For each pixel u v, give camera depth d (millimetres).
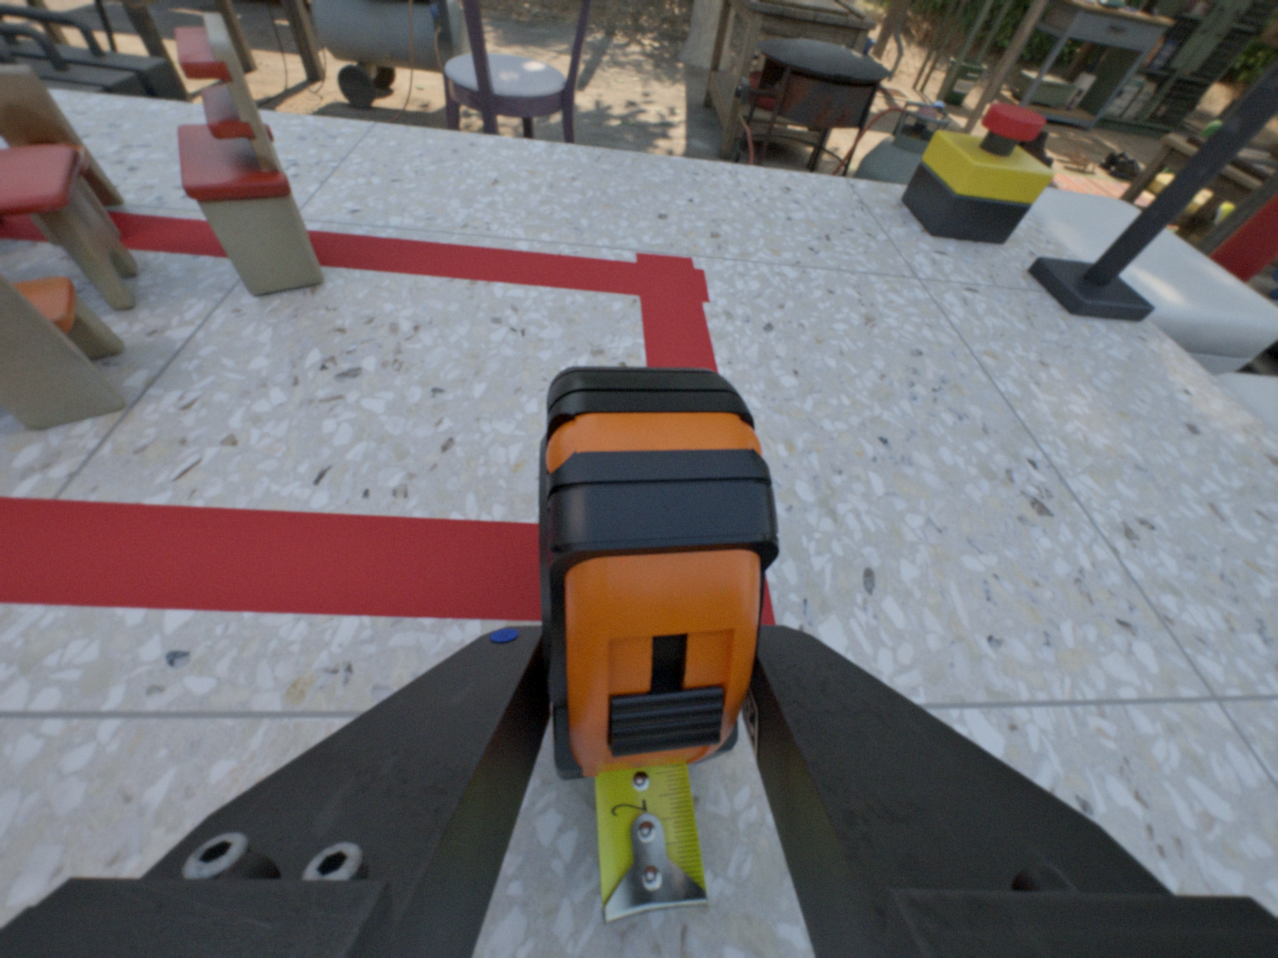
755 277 305
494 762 78
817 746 73
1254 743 158
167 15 3114
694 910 117
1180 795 145
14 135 229
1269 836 141
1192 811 143
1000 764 69
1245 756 155
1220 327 561
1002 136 342
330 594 153
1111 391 275
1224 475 241
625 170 385
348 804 64
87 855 109
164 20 3035
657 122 2864
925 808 61
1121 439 249
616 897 106
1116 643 175
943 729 77
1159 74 3875
